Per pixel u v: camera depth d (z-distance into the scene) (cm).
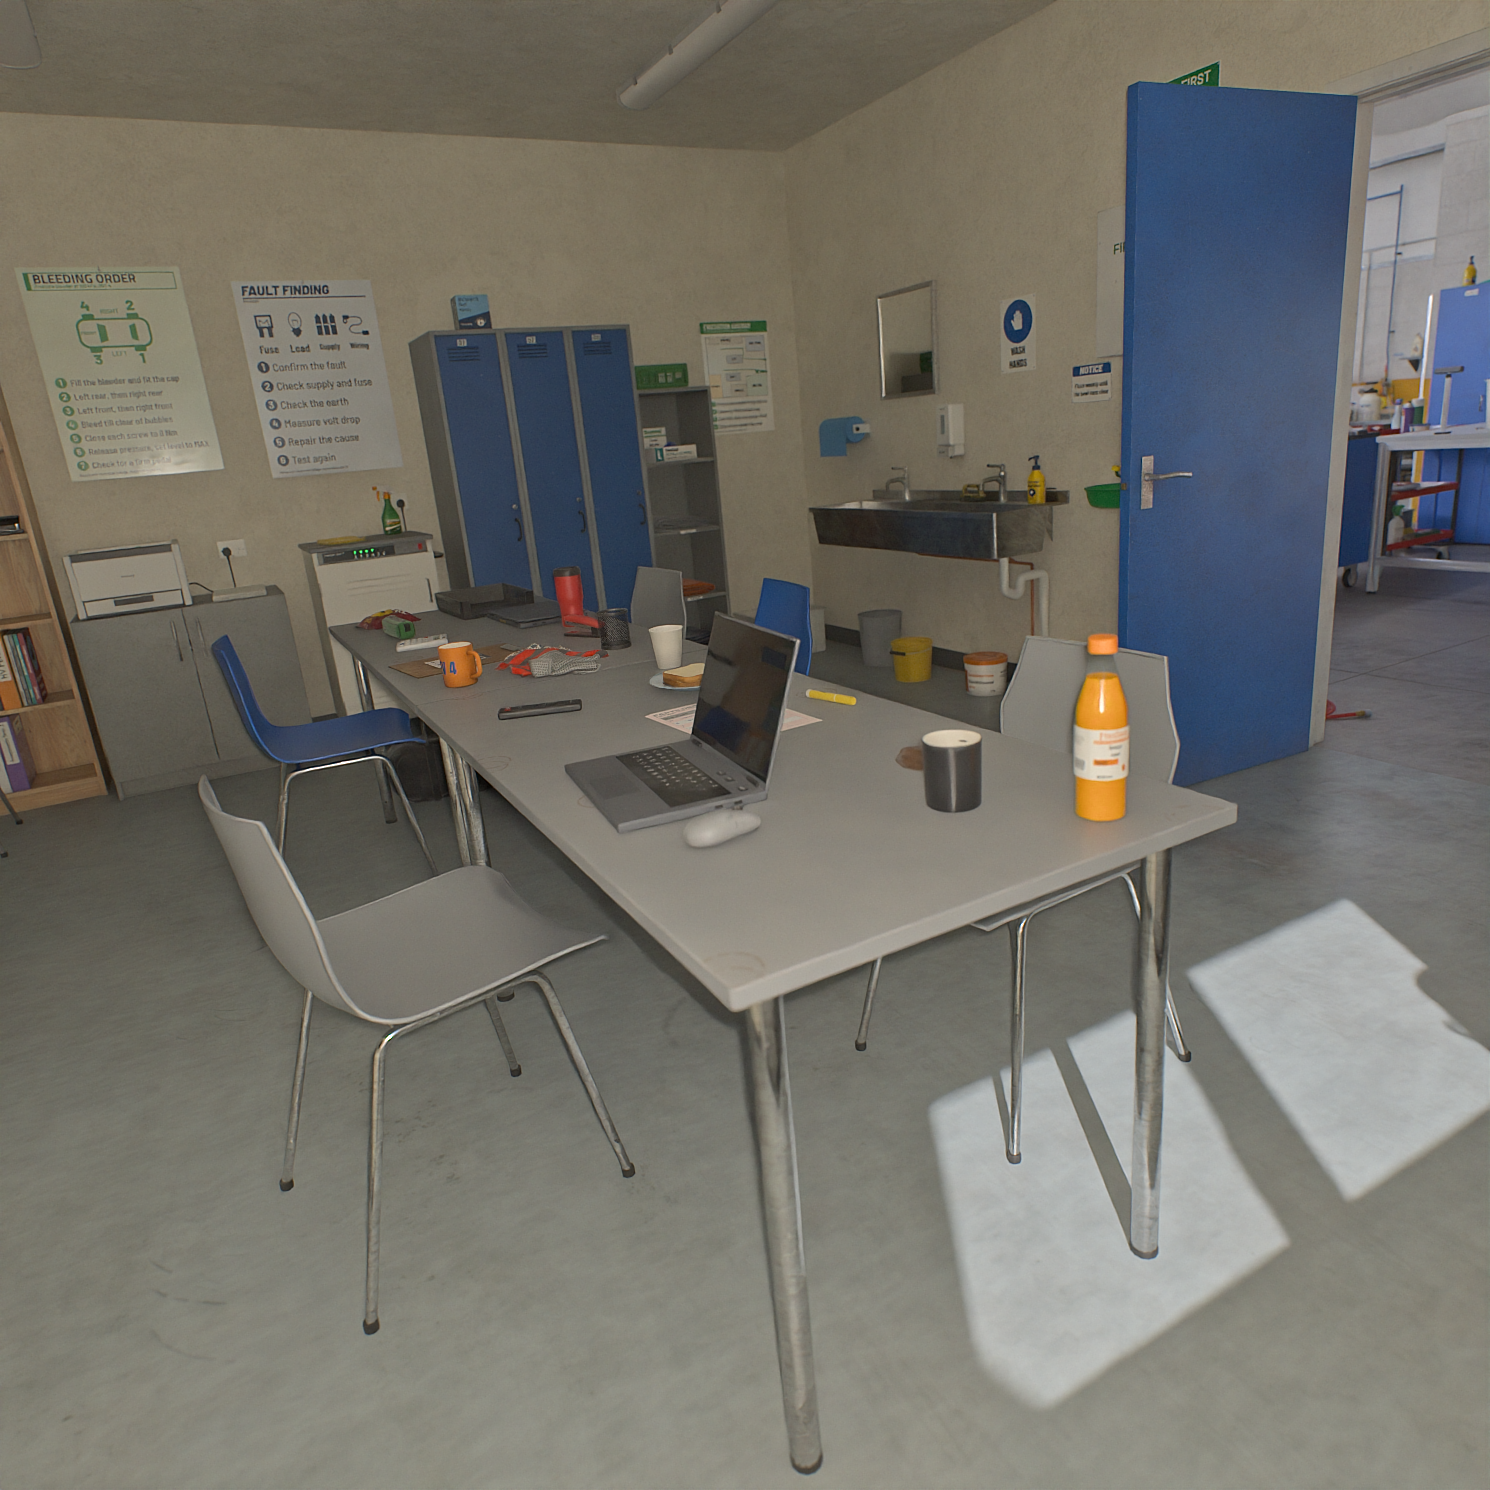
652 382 514.2
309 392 466.4
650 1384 139.8
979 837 127.8
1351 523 610.1
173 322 435.8
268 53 363.8
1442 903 247.2
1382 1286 144.6
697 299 547.7
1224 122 279.7
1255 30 320.0
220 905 311.3
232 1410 141.7
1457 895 250.3
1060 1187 168.4
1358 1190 162.1
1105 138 375.5
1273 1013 209.9
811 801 145.5
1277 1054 196.9
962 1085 196.3
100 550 434.1
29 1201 187.6
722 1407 135.6
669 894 119.7
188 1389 145.6
